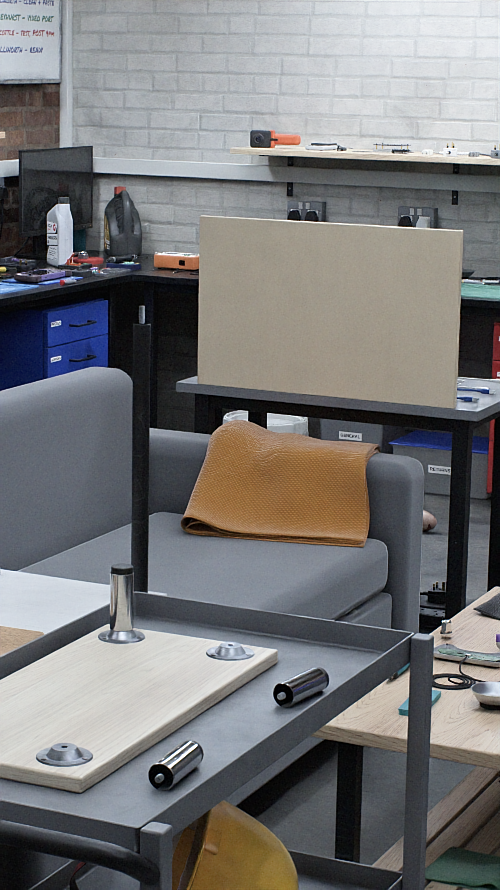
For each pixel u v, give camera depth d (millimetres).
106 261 7705
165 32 7922
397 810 4206
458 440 4774
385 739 3329
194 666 2391
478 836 3655
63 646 2502
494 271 7504
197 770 2097
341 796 3429
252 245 4881
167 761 2039
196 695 2283
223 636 2578
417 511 4672
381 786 4342
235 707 2300
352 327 4804
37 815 1903
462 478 4786
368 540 4587
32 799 2007
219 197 7945
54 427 4509
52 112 8096
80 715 2207
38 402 4464
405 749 3316
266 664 2435
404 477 4605
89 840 1807
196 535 4603
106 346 7360
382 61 7554
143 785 2051
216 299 4948
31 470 4424
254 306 4907
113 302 7395
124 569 2474
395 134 7581
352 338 4809
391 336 4765
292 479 4641
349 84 7627
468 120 7449
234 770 2039
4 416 4330
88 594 2890
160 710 2229
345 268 4786
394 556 4634
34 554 4442
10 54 7744
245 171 7831
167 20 7909
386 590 4653
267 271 4876
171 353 8156
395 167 7604
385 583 4607
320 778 4383
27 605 2827
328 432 7378
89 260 7670
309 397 4884
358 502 4600
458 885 3434
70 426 4573
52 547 4511
